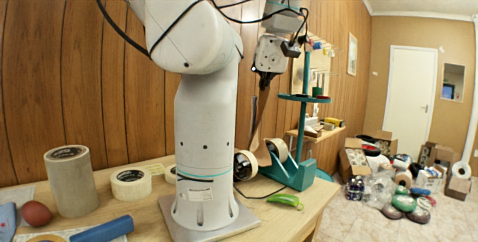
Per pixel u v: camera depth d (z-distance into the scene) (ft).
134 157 2.334
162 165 2.333
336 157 8.497
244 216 1.444
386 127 10.988
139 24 2.079
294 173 2.193
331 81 6.487
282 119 4.579
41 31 1.334
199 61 0.888
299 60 4.600
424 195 6.140
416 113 9.564
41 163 1.529
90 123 1.895
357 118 10.453
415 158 9.739
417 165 7.960
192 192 1.251
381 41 10.524
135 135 2.306
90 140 1.918
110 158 2.112
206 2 0.832
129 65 2.106
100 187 1.676
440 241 3.590
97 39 1.784
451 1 5.770
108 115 2.032
